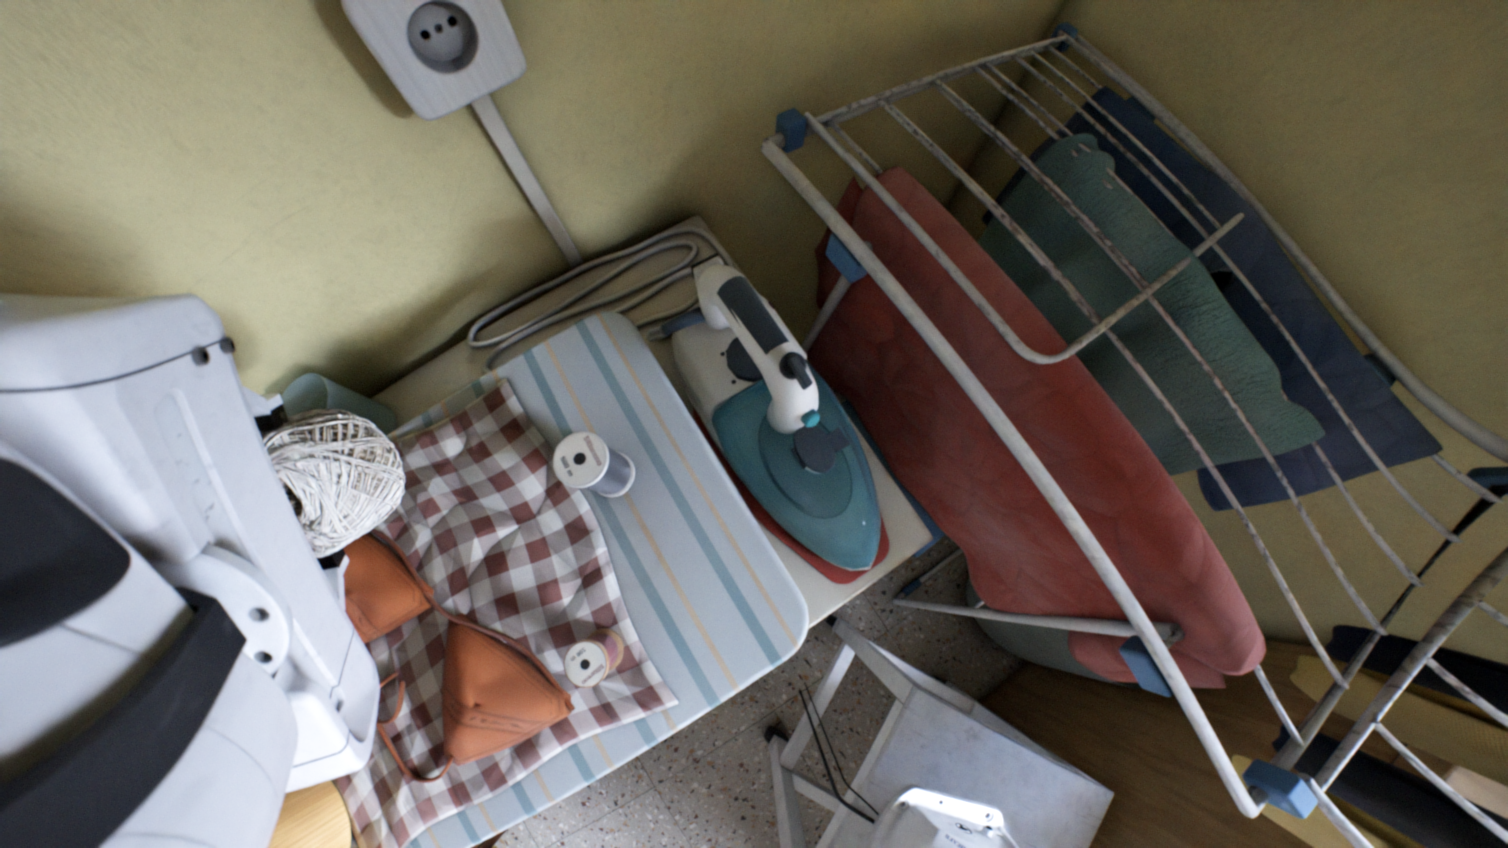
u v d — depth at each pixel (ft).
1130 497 0.864
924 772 1.633
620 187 1.250
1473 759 0.881
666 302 1.376
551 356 0.951
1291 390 1.147
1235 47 1.052
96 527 0.167
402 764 0.704
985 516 1.479
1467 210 0.874
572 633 0.787
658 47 0.931
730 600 0.812
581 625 0.791
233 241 0.698
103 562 0.166
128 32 0.429
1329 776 0.665
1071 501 1.037
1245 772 0.741
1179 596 0.833
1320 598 1.607
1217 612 0.778
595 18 0.798
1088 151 1.142
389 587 0.766
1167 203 1.248
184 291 0.691
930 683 2.792
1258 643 0.752
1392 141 0.901
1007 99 1.926
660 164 1.257
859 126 1.583
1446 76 0.827
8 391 0.183
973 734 1.671
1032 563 1.409
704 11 0.905
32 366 0.188
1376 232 0.990
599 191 1.219
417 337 1.272
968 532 1.686
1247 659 0.746
